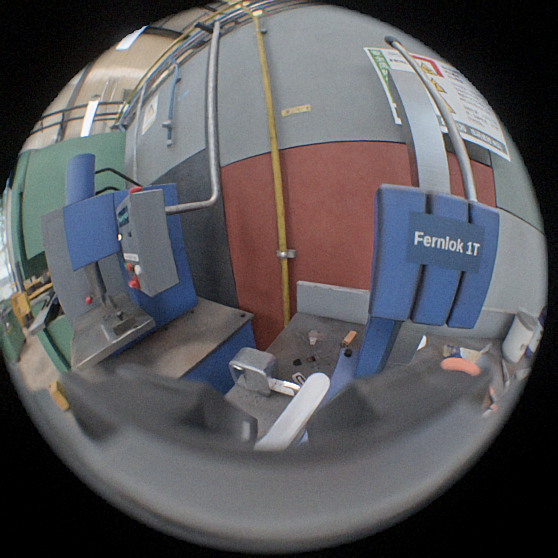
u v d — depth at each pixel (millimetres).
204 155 633
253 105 442
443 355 258
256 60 322
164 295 602
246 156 546
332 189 456
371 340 223
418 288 89
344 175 422
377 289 102
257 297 762
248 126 490
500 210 147
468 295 63
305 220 536
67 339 553
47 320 428
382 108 264
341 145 386
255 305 786
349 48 161
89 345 291
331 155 414
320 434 51
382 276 97
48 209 368
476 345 219
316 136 408
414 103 51
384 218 85
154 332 562
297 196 519
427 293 83
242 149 541
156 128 731
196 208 495
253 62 332
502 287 196
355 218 455
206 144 599
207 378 486
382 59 118
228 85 430
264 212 599
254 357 287
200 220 781
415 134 67
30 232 264
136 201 307
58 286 441
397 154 314
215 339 532
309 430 76
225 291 853
